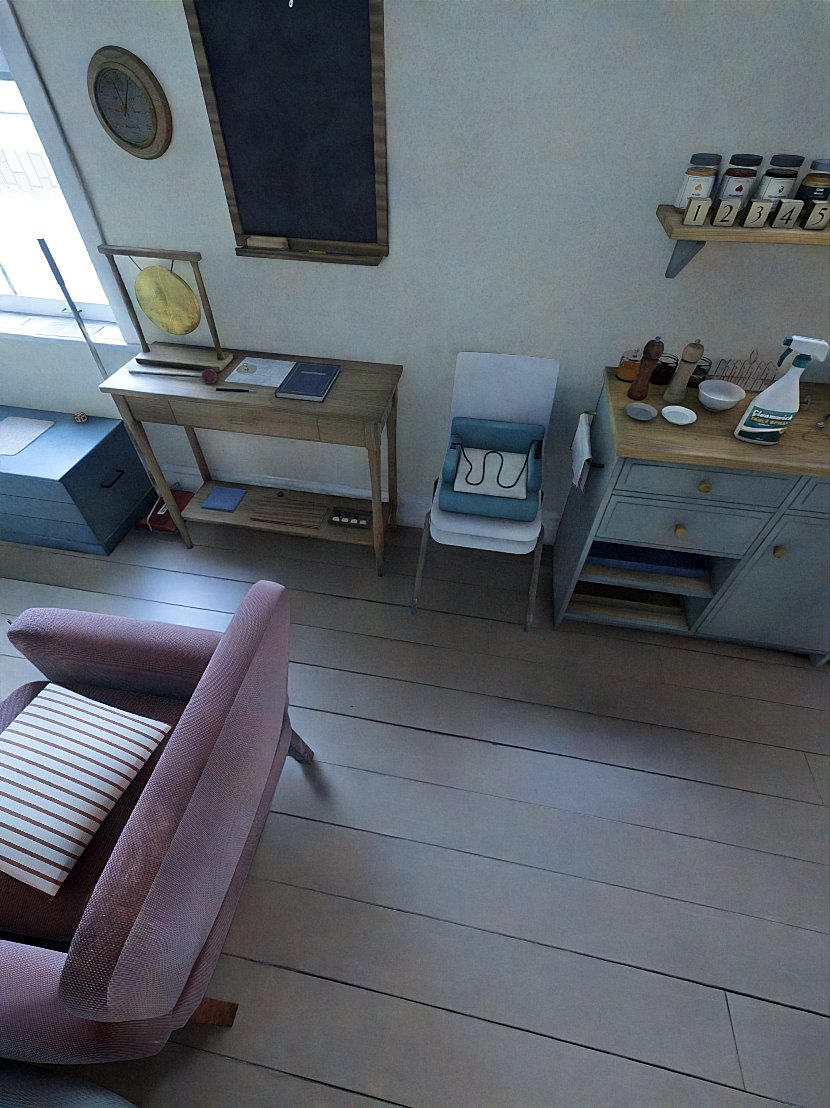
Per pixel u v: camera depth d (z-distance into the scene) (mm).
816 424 1417
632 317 1581
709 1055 1179
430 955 1293
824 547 1485
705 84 1203
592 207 1403
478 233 1496
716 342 1590
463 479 1622
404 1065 1161
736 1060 1174
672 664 1878
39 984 807
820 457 1323
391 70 1283
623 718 1731
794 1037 1202
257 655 834
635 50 1185
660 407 1494
